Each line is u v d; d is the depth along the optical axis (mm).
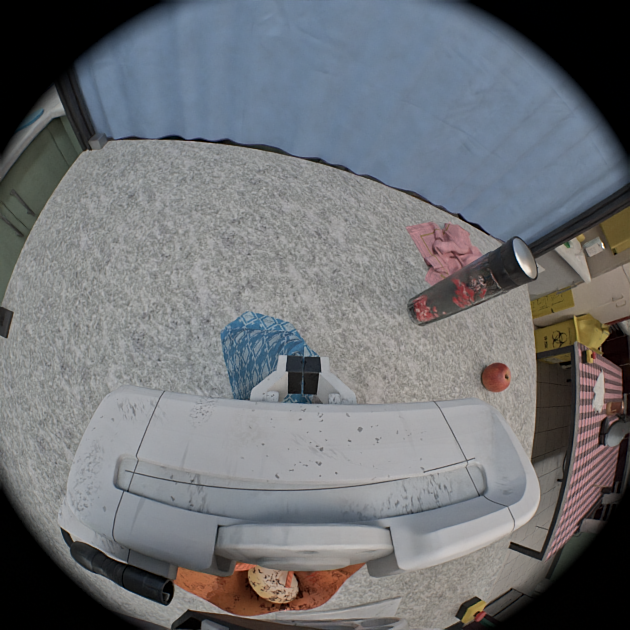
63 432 265
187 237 413
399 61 266
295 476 76
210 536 52
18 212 404
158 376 346
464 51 202
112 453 68
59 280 322
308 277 452
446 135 394
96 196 378
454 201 577
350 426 96
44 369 278
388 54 255
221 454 79
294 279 444
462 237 541
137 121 385
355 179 551
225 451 81
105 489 54
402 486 75
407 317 485
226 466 76
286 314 425
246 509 65
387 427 96
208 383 366
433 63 248
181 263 399
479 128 352
